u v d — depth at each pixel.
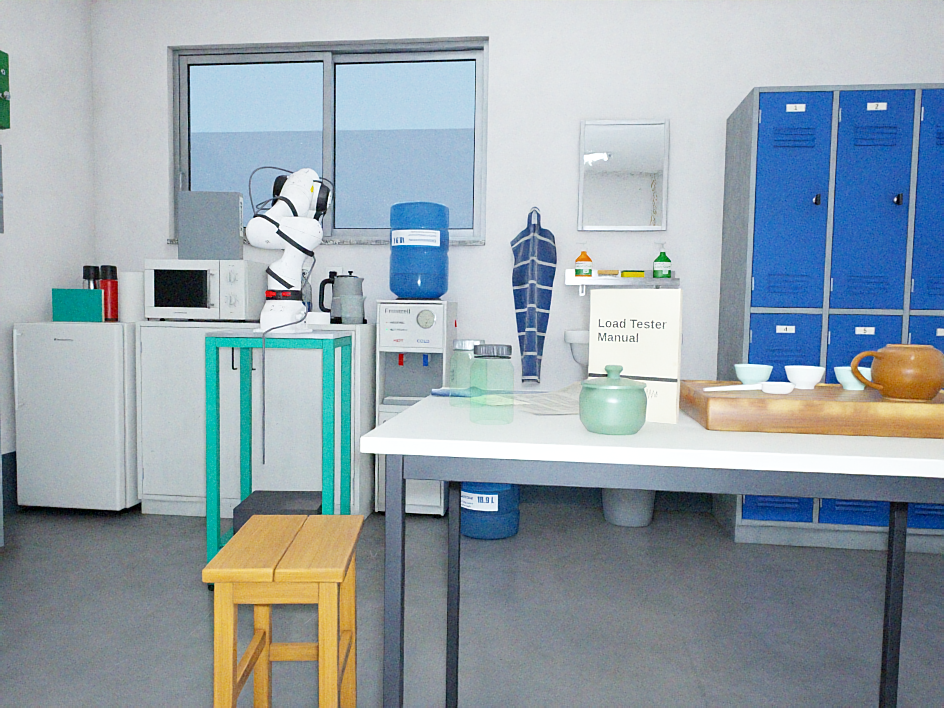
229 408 2.988
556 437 0.952
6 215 2.988
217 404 2.224
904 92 2.632
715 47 3.134
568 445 0.899
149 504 3.083
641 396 0.978
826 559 2.649
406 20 3.297
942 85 2.614
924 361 1.033
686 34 3.146
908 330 2.684
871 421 1.002
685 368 3.235
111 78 3.495
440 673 1.761
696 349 3.224
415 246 3.028
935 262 2.654
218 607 1.250
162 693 1.648
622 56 3.186
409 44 3.352
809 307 2.721
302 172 2.515
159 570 2.421
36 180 3.153
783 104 2.687
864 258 2.685
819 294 2.713
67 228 3.358
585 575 2.443
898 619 1.434
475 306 3.339
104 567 2.440
